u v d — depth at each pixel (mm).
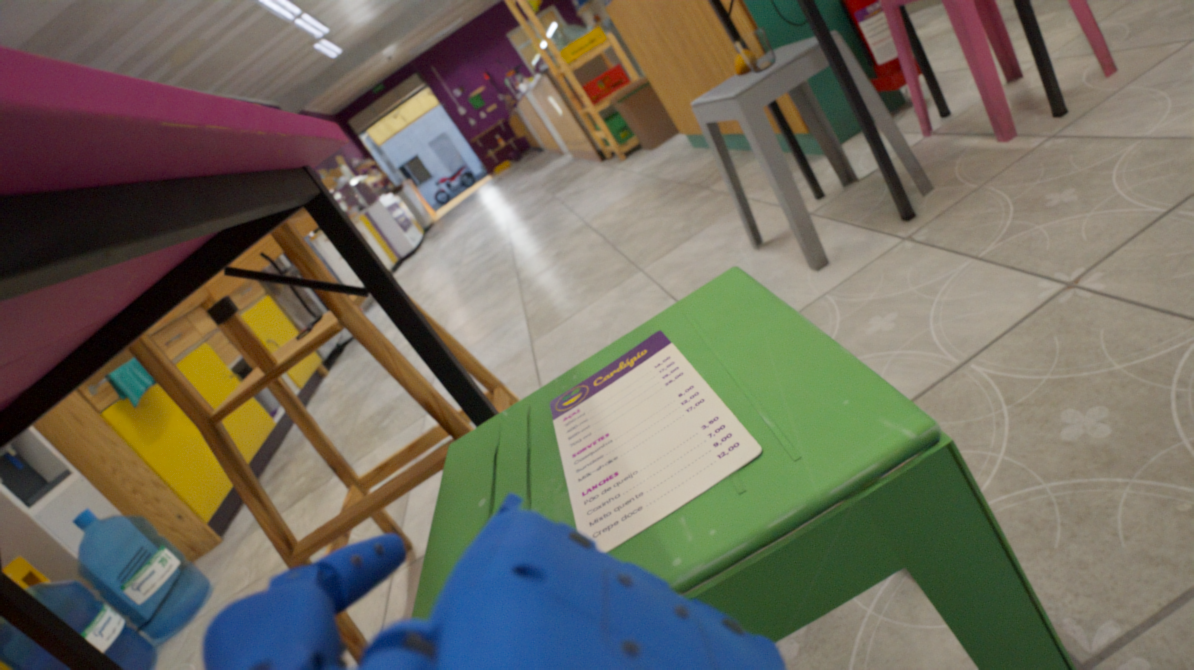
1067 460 688
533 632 87
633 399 437
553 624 91
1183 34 1363
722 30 2203
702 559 276
